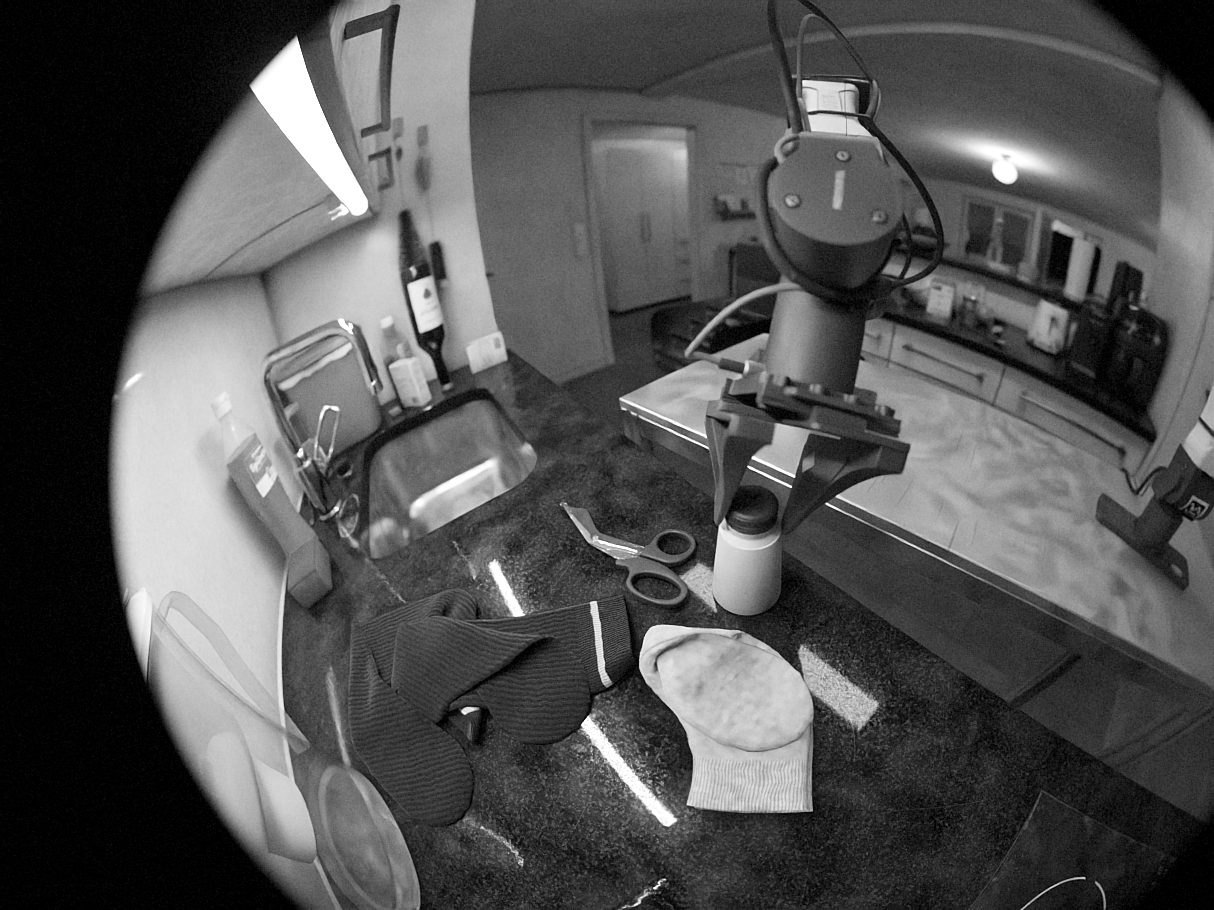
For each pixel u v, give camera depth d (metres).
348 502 0.426
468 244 0.693
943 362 1.051
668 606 0.319
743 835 0.173
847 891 0.130
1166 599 0.217
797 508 0.269
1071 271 0.913
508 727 0.221
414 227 0.572
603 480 0.463
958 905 0.096
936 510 0.369
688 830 0.176
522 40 0.784
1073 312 0.980
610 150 3.031
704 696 0.227
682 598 0.322
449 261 0.682
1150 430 0.589
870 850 0.153
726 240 3.201
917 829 0.158
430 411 0.670
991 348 0.921
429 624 0.259
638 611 0.320
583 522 0.398
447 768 0.182
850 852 0.154
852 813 0.178
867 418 0.189
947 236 5.357
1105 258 3.245
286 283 0.383
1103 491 0.376
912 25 0.654
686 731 0.222
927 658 0.269
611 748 0.223
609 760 0.215
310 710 0.175
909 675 0.259
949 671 0.256
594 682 0.258
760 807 0.181
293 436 0.321
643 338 3.575
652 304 4.560
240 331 0.252
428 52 0.285
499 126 1.462
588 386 2.753
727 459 0.215
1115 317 0.684
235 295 0.218
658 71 1.542
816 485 0.248
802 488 0.269
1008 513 0.358
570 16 0.691
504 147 1.582
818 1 0.654
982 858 0.122
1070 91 0.569
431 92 0.378
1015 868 0.103
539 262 2.226
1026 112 1.087
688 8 0.774
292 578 0.252
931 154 3.189
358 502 0.427
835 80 1.596
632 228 3.758
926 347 1.108
